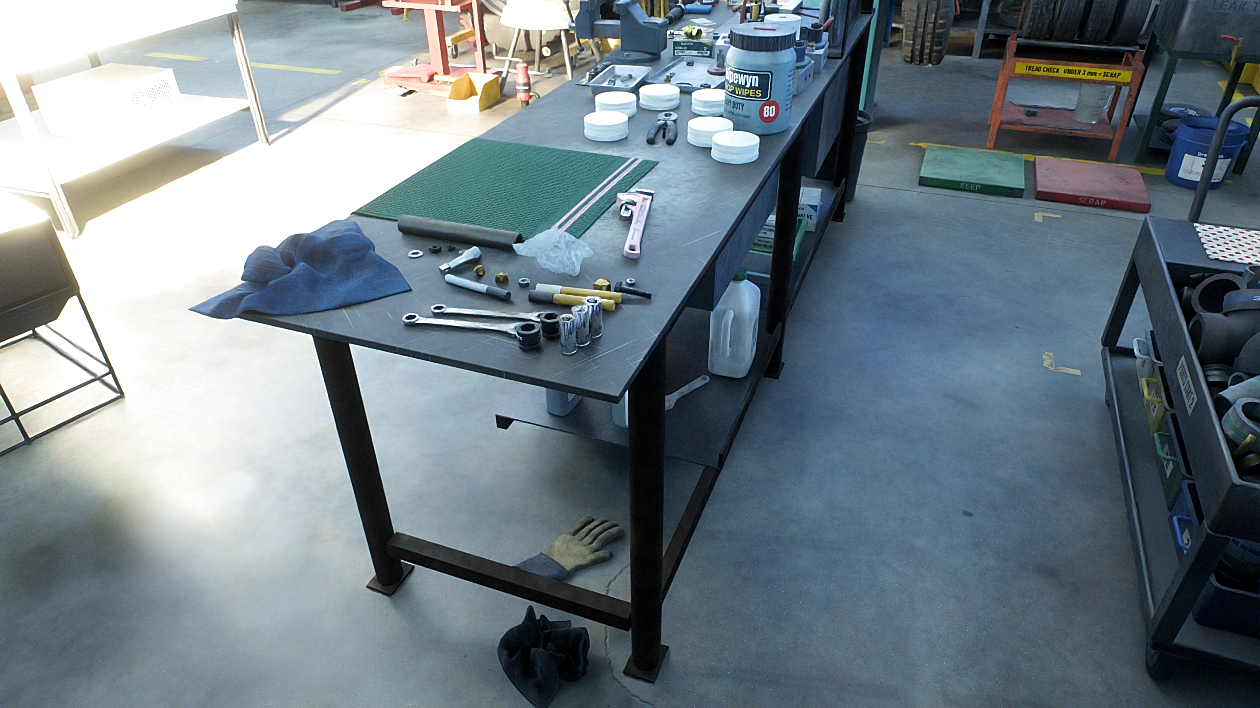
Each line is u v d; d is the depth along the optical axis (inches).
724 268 69.78
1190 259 75.65
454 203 62.14
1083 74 151.43
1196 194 81.70
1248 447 53.14
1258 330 61.41
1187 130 142.82
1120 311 88.61
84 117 144.10
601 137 73.66
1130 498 71.39
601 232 57.82
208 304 49.83
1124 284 87.02
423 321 47.46
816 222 121.01
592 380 42.78
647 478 53.57
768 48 70.37
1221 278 68.72
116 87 143.69
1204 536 53.41
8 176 132.79
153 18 140.16
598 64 96.42
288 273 50.22
